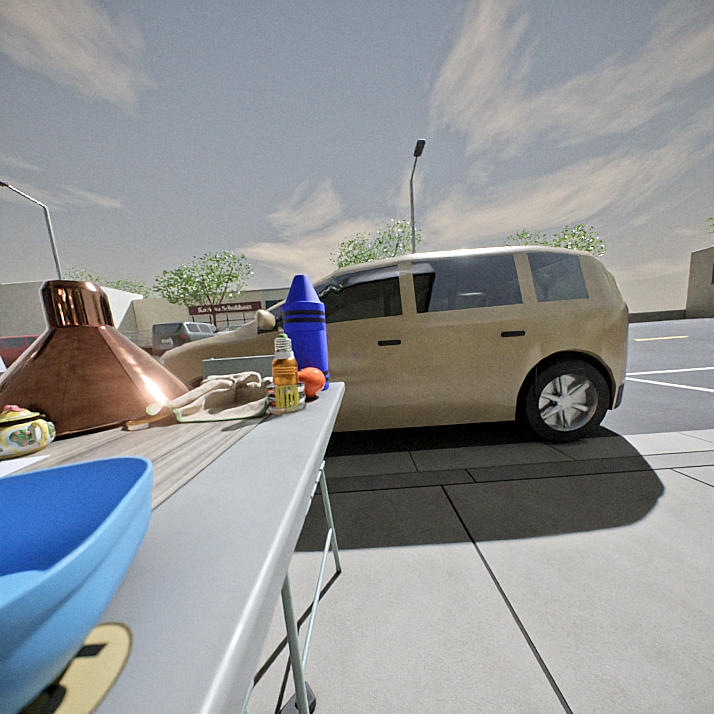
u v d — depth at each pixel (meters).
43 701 0.071
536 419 1.686
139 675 0.076
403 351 1.622
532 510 1.112
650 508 1.074
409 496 1.272
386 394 1.658
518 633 0.666
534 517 1.070
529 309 1.630
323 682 0.597
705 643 0.618
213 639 0.084
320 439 0.256
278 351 0.356
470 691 0.565
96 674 0.077
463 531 1.022
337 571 0.872
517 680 0.577
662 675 0.568
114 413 0.349
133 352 0.427
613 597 0.736
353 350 1.629
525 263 1.704
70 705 0.070
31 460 0.247
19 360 0.353
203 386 0.397
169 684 0.073
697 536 0.920
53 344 0.364
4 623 0.057
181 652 0.081
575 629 0.666
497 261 2.216
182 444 0.263
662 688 0.548
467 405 1.673
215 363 0.770
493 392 1.655
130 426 0.346
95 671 0.077
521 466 1.476
